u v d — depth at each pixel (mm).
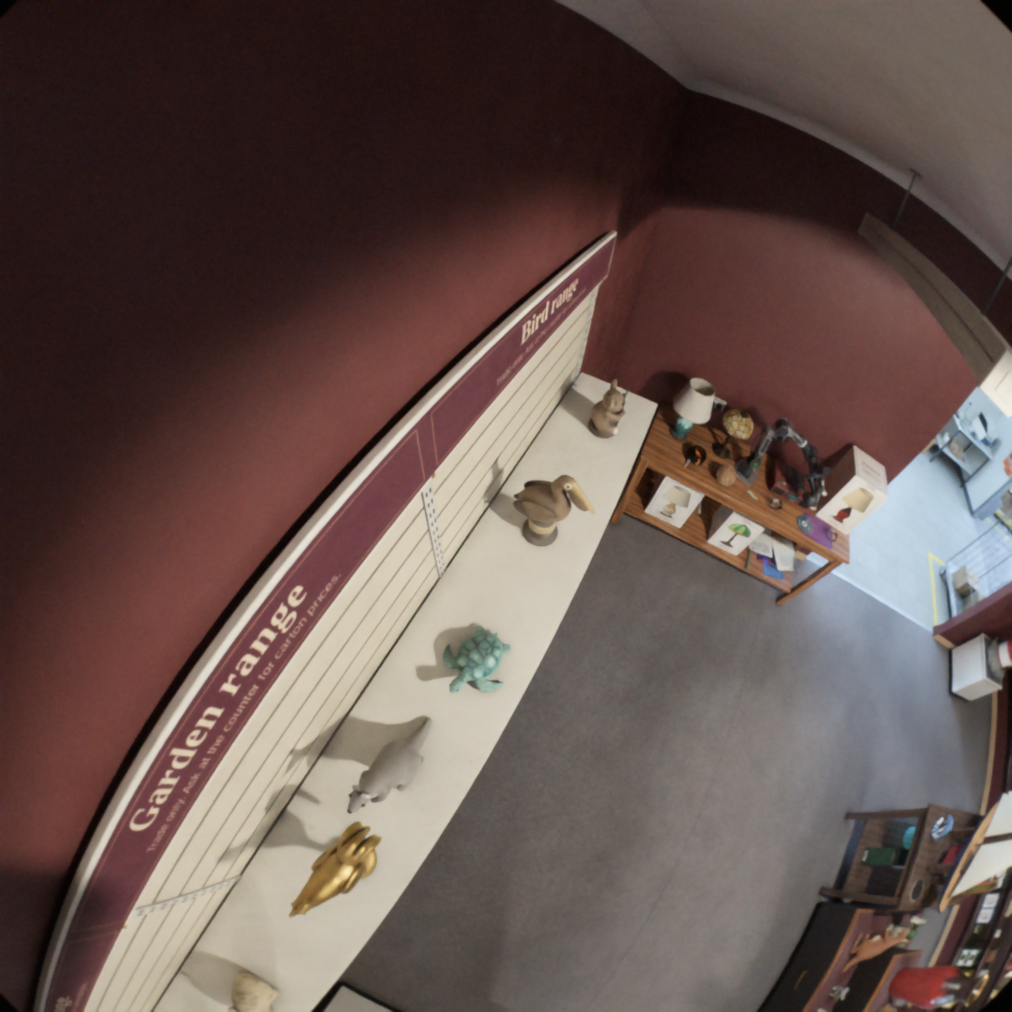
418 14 179
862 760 1799
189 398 239
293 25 120
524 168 474
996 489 2656
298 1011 335
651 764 1949
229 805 445
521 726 2076
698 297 1839
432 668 842
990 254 643
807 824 1619
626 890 1528
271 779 553
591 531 1050
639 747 2007
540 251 667
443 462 647
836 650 2288
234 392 276
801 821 1639
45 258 96
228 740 379
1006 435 2533
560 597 947
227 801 438
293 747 600
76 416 158
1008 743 1273
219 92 124
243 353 267
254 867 547
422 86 248
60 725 176
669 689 2197
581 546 1024
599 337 1526
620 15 356
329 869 481
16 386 111
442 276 455
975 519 3090
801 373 1792
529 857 1659
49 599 165
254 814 529
